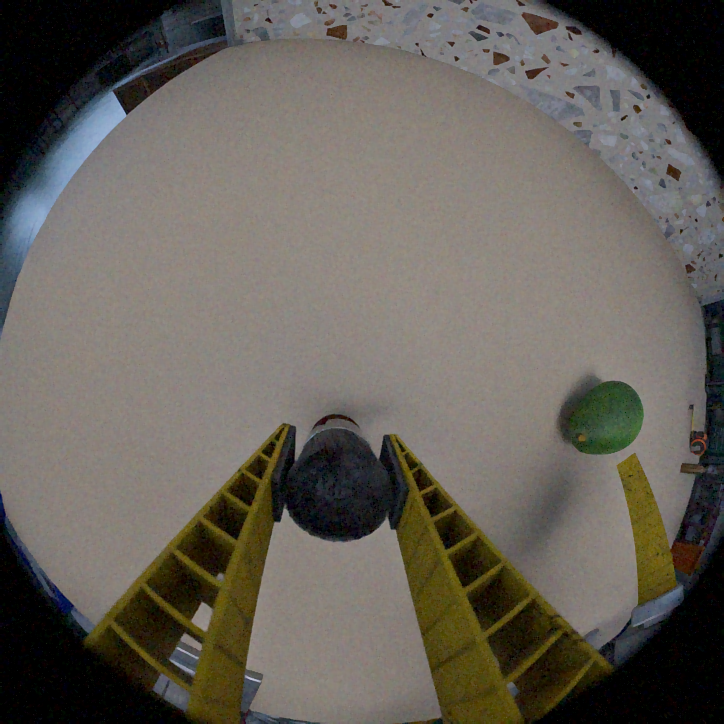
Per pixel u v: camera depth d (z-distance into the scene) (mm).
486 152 228
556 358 200
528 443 186
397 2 136
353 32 239
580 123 262
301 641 139
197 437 158
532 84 241
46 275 144
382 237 193
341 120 210
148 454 150
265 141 196
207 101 200
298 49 243
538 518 179
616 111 160
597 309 218
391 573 161
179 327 166
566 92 208
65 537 107
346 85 225
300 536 158
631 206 295
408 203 201
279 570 151
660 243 307
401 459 75
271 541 155
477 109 248
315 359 175
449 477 176
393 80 238
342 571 157
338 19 199
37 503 100
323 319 179
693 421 244
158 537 140
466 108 244
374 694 127
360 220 193
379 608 154
